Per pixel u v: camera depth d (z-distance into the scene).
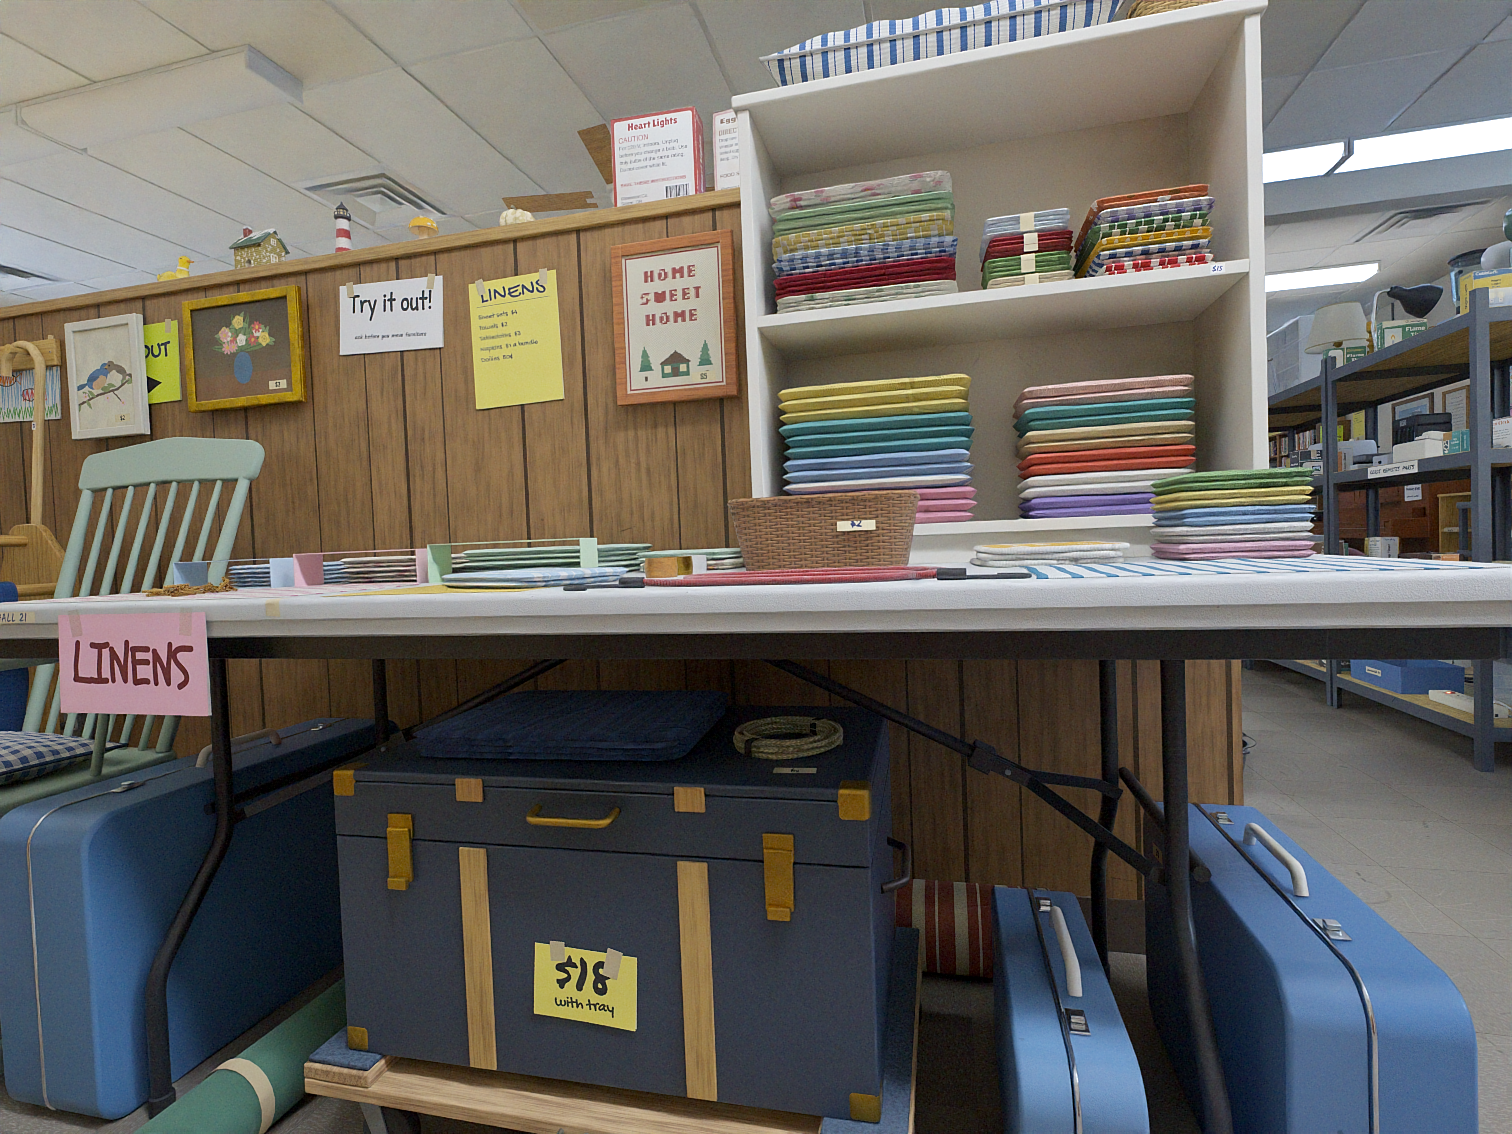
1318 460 3.380
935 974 1.322
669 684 1.570
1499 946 1.339
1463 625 0.585
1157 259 1.084
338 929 1.425
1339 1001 0.688
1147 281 1.079
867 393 1.214
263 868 1.274
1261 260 1.043
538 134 3.489
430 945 0.919
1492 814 1.929
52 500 1.987
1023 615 0.664
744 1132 0.828
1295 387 3.334
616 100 3.247
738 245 1.498
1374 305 3.184
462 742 0.963
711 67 3.048
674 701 1.109
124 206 4.027
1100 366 1.322
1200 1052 0.746
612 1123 0.848
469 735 0.960
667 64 3.018
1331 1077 0.685
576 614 0.769
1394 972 0.700
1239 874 0.905
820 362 1.445
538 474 1.628
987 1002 1.237
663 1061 0.853
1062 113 1.265
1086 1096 0.698
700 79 3.124
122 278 5.028
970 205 1.366
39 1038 1.039
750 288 1.225
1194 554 0.915
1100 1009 0.792
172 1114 0.918
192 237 4.441
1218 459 1.186
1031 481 1.175
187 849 1.148
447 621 0.811
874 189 1.199
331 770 1.242
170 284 1.846
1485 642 0.618
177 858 1.133
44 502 1.994
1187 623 0.632
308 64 2.931
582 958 0.870
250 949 1.246
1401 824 1.888
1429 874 1.619
